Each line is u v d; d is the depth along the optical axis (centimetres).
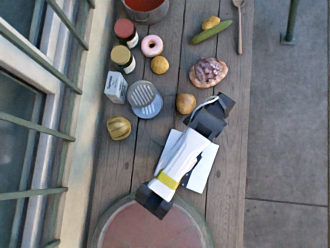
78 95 83.9
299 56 190.9
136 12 112.7
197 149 69.5
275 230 173.0
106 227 101.7
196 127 71.4
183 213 100.7
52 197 78.2
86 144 105.5
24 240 72.3
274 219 174.2
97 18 106.2
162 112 115.0
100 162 113.4
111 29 124.9
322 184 175.6
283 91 187.5
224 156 110.1
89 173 111.5
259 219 174.8
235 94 114.1
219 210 106.8
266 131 183.8
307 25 194.3
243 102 113.3
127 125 108.7
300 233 171.7
